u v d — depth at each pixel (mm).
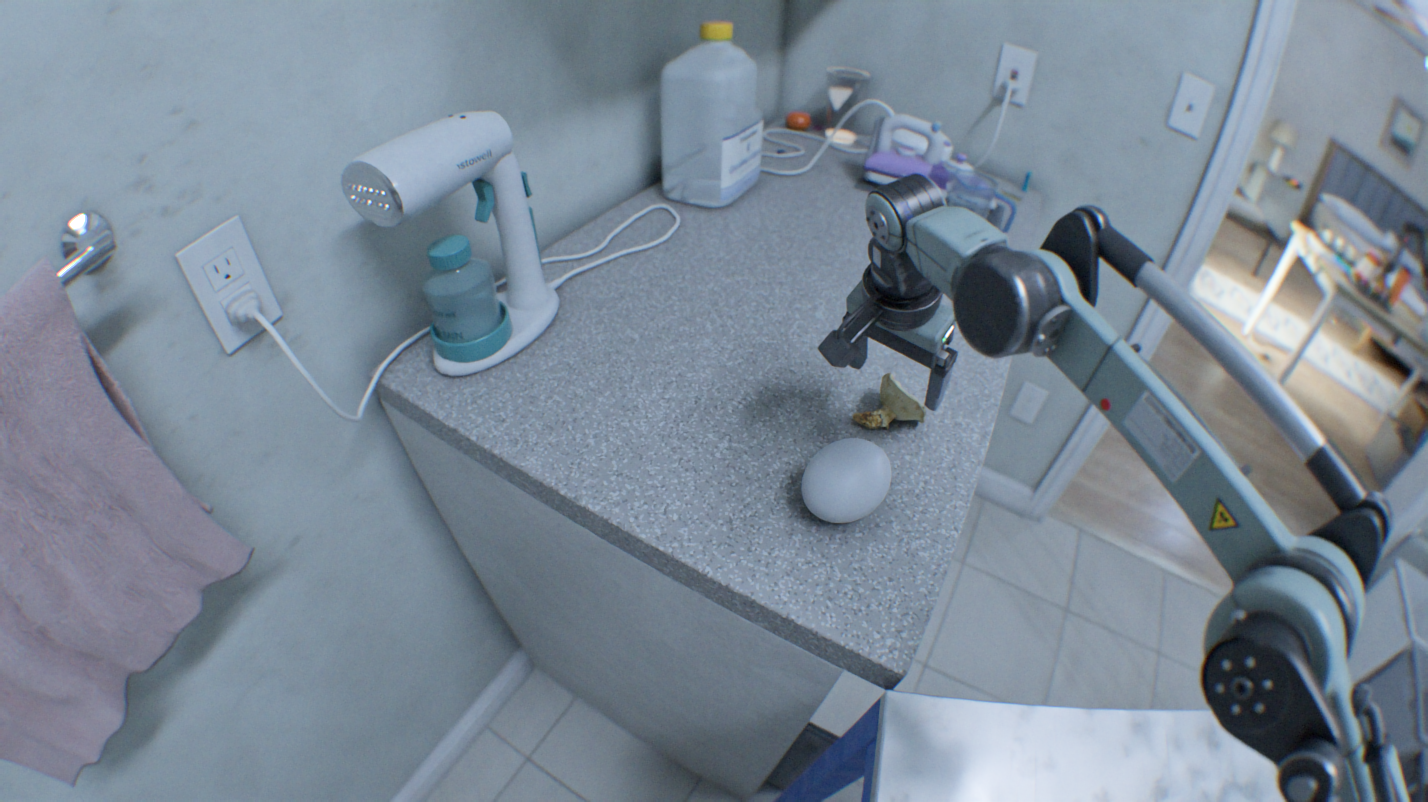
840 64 1047
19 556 220
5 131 162
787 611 398
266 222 413
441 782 1042
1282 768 99
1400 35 1439
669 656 604
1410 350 1219
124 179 275
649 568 469
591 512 460
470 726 1074
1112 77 756
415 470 720
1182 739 308
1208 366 2082
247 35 308
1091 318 226
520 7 533
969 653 1259
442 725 1001
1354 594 114
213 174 346
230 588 503
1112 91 774
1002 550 1459
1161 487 1595
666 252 738
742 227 791
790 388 557
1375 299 1330
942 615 1334
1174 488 197
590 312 644
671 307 650
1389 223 2552
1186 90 676
